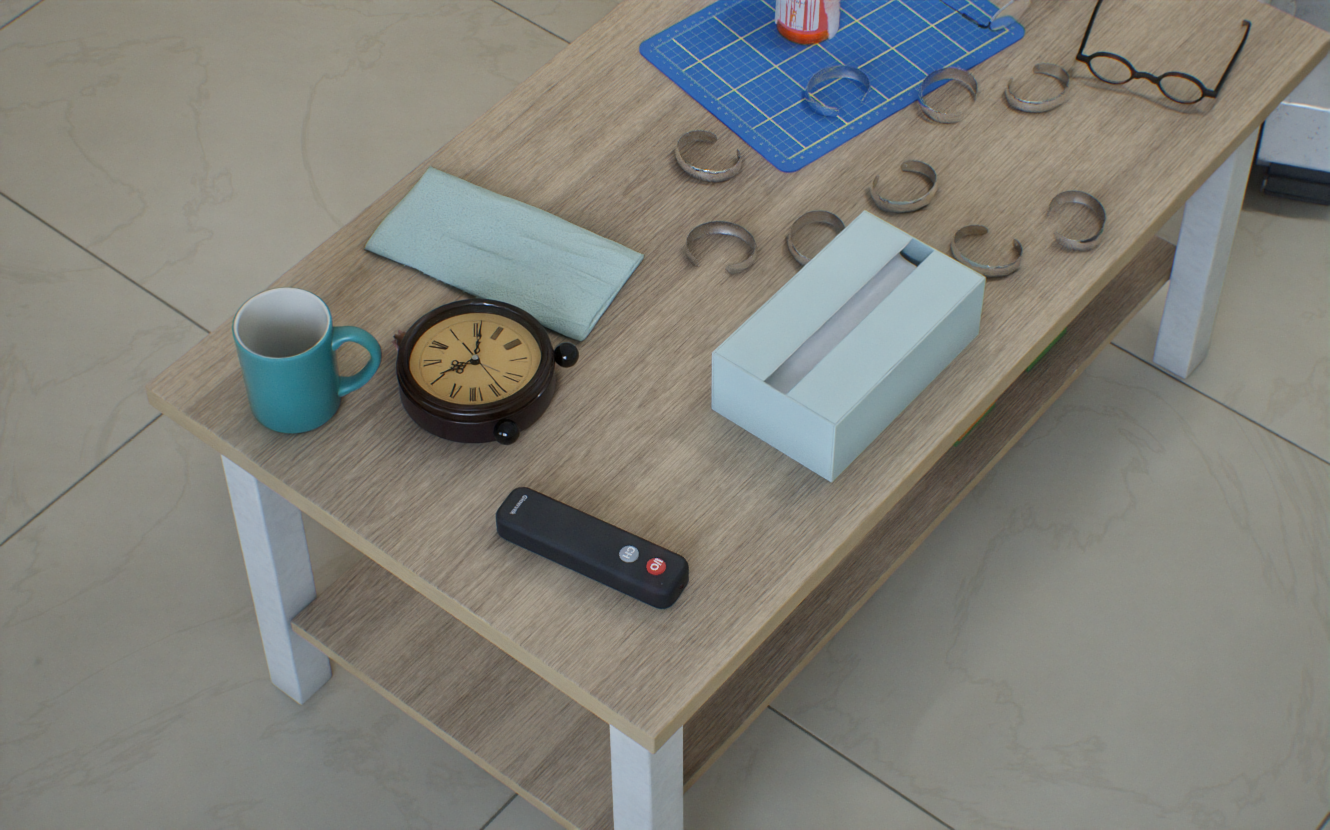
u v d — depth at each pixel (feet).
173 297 9.158
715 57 7.749
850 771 7.841
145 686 8.074
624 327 7.049
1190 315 8.610
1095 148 7.485
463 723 7.424
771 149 7.488
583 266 7.151
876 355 6.666
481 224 7.266
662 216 7.325
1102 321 8.412
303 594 7.667
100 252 9.307
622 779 6.736
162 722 7.986
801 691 8.033
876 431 6.760
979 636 8.161
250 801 7.796
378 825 7.736
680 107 7.618
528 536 6.497
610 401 6.876
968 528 8.442
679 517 6.618
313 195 9.484
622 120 7.585
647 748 6.237
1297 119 9.110
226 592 8.308
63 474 8.636
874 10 7.880
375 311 7.099
